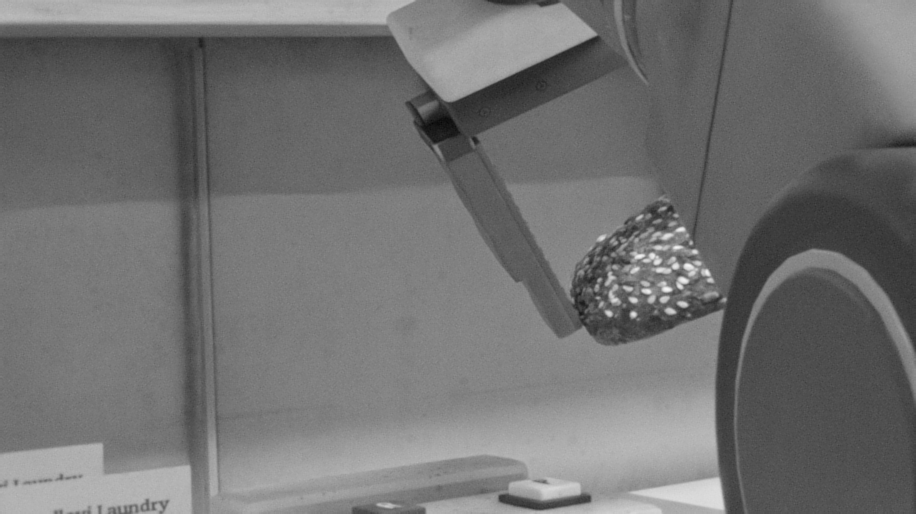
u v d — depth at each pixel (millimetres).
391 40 1315
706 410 1482
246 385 1270
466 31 852
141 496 855
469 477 1019
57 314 1197
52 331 1196
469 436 1366
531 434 1395
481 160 895
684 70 499
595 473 1428
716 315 1482
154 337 1233
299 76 1279
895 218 364
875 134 413
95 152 1205
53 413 1200
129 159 1217
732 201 479
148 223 1227
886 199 368
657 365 1454
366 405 1320
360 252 1311
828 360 382
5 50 1171
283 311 1282
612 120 1419
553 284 939
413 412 1340
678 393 1466
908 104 409
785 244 405
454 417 1359
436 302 1346
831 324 381
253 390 1273
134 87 1217
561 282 1402
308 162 1286
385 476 1002
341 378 1308
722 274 486
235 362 1265
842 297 377
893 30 429
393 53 1316
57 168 1192
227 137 1253
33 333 1190
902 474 359
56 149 1191
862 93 417
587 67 875
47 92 1186
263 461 1280
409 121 1326
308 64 1282
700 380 1477
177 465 1247
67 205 1197
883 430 364
